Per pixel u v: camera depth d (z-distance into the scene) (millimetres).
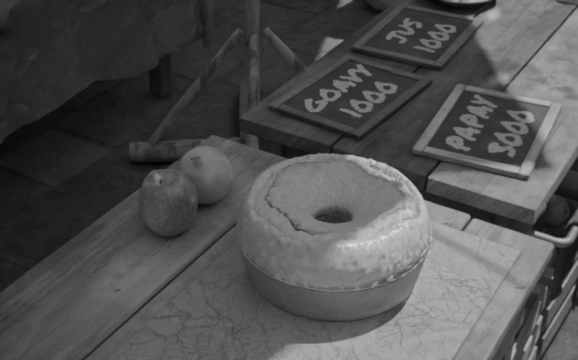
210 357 981
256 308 1048
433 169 1297
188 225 1162
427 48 1615
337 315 1018
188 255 1139
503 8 1789
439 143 1334
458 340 1002
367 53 1607
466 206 1305
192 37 3055
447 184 1257
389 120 1407
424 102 1457
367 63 1558
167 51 2995
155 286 1088
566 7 1792
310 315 1026
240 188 1268
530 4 1806
